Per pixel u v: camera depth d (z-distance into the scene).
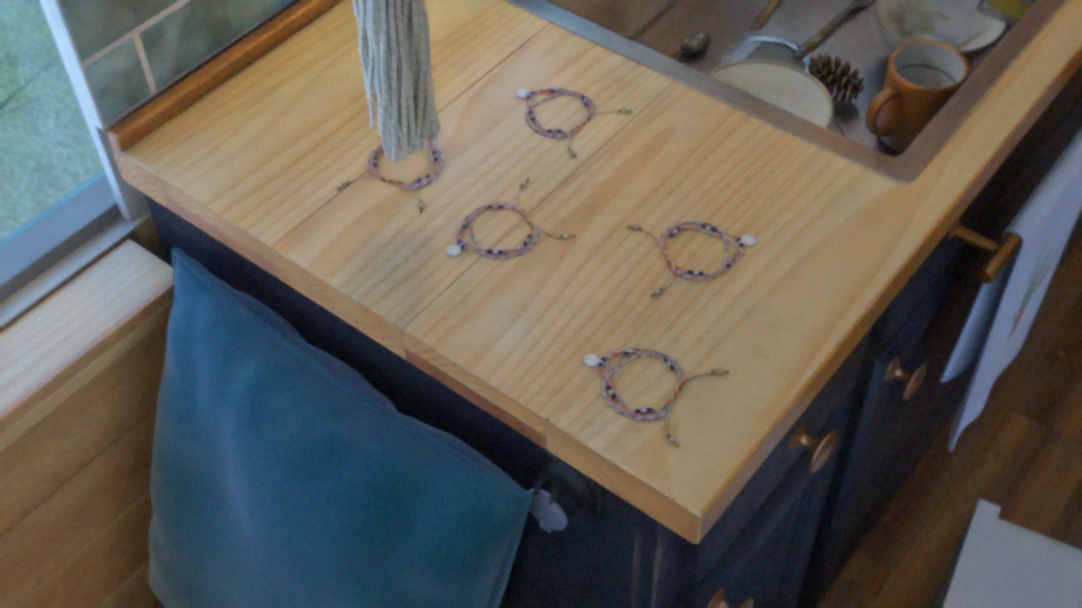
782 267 1.047
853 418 1.362
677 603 1.136
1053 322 2.180
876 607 1.843
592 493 1.003
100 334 1.142
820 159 1.129
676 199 1.100
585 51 1.234
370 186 1.118
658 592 1.063
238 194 1.114
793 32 1.567
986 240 1.222
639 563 1.037
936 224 1.076
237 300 1.139
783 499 1.196
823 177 1.114
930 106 1.361
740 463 0.924
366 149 1.149
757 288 1.032
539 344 0.999
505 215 1.092
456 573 1.007
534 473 1.056
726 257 1.053
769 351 0.990
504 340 1.002
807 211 1.088
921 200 1.094
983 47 1.434
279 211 1.100
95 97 1.118
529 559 1.176
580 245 1.067
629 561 1.046
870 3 1.595
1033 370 2.114
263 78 1.216
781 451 1.094
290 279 1.087
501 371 0.982
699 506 0.901
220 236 1.124
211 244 1.189
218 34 1.199
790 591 1.466
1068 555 1.484
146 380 1.222
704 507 0.900
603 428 0.946
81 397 1.160
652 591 1.054
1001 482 1.975
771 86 1.417
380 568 1.026
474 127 1.165
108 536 1.288
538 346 0.998
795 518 1.331
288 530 1.063
